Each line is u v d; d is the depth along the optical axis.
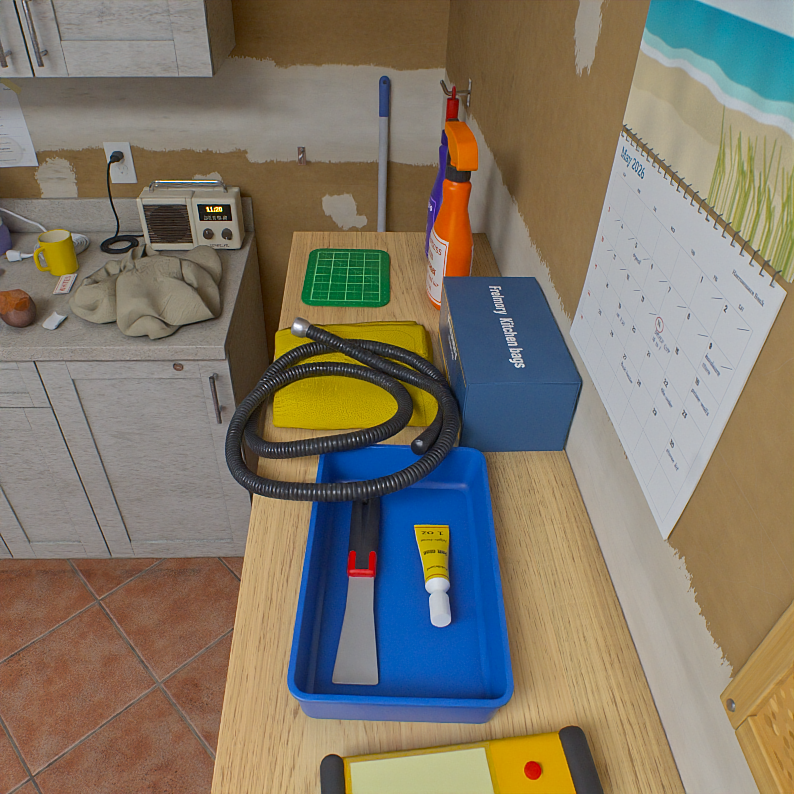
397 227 1.931
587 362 0.651
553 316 0.779
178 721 1.676
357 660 0.525
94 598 1.949
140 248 1.641
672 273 0.478
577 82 0.682
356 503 0.641
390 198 1.872
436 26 1.591
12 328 1.477
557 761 0.443
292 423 0.737
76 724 1.657
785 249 0.348
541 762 0.442
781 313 0.358
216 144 1.747
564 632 0.557
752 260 0.379
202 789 1.551
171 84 1.643
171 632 1.874
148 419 1.616
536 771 0.434
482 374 0.673
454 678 0.520
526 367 0.685
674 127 0.469
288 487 0.595
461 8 1.397
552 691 0.516
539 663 0.535
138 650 1.826
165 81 1.637
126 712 1.688
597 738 0.488
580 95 0.674
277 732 0.484
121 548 1.921
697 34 0.432
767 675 0.345
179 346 1.443
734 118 0.393
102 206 1.820
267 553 0.612
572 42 0.695
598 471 0.637
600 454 0.632
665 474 0.490
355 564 0.583
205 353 1.458
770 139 0.358
